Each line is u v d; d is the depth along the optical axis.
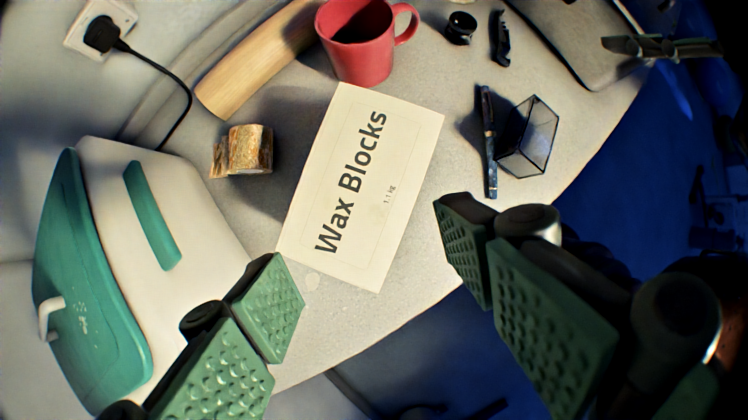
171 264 0.173
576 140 0.272
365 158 0.197
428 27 0.295
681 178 0.868
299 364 0.323
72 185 0.131
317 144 0.202
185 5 0.238
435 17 0.293
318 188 0.202
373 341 0.310
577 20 0.183
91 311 0.128
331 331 0.317
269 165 0.291
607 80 0.209
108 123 0.296
